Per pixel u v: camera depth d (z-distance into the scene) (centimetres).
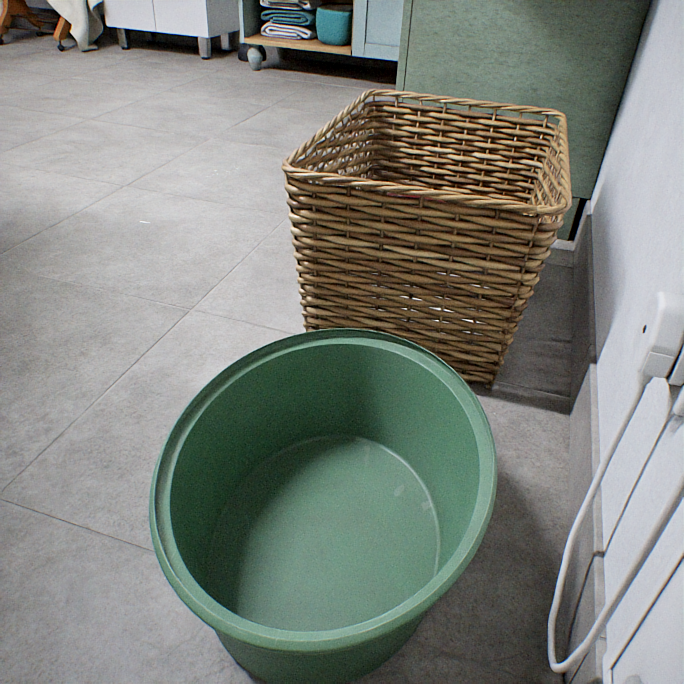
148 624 55.8
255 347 92.4
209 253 117.1
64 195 136.9
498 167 109.8
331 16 236.6
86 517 65.2
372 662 50.6
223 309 100.8
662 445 44.2
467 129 108.0
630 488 49.7
